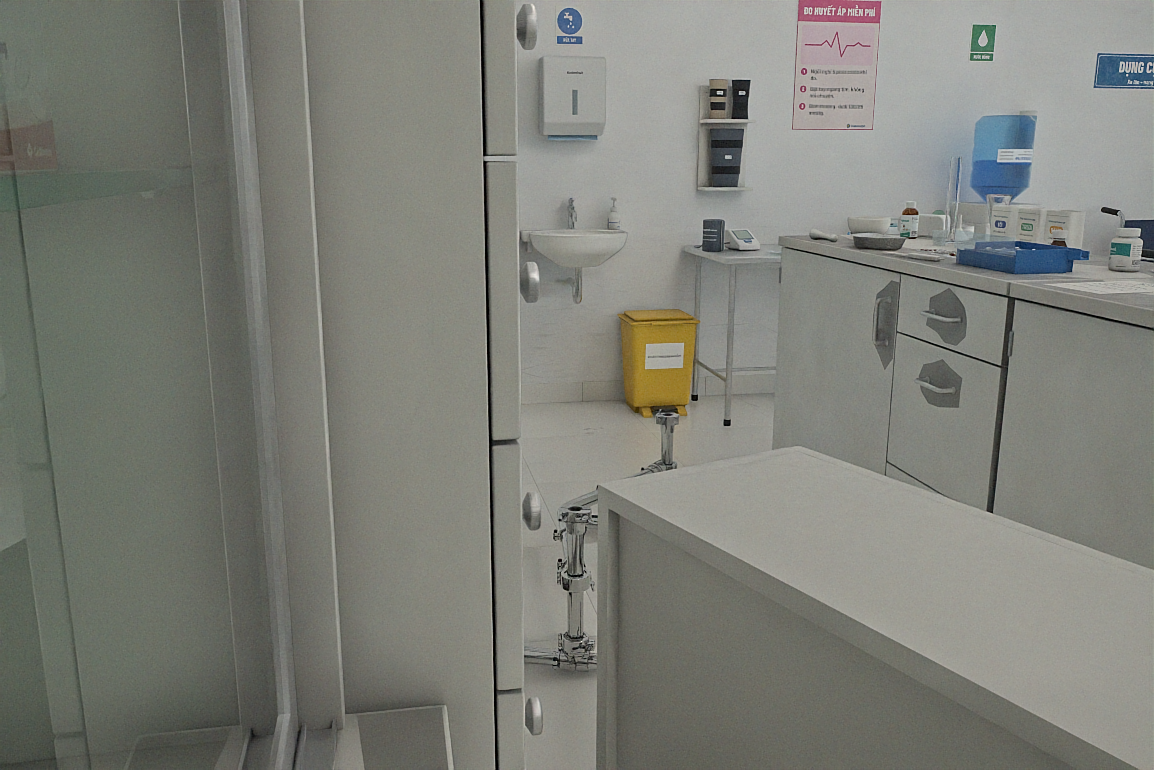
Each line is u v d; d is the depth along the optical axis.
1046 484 1.905
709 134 4.649
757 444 4.118
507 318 0.565
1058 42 4.887
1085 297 1.763
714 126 4.645
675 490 1.241
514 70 0.534
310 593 0.546
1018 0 4.799
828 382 2.838
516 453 0.584
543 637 2.462
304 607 0.547
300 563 0.541
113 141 0.476
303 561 0.541
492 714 0.615
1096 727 0.726
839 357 2.762
